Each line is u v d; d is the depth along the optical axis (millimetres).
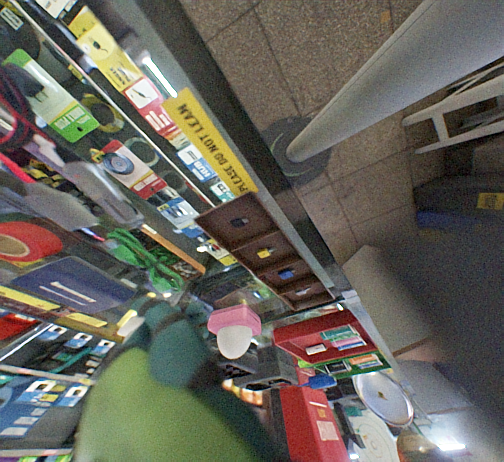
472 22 148
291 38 656
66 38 76
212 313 218
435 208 1108
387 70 224
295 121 783
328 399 598
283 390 495
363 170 983
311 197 1065
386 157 947
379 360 360
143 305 109
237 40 650
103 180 103
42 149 100
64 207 110
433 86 217
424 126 866
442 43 170
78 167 94
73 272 145
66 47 78
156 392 54
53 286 147
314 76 726
